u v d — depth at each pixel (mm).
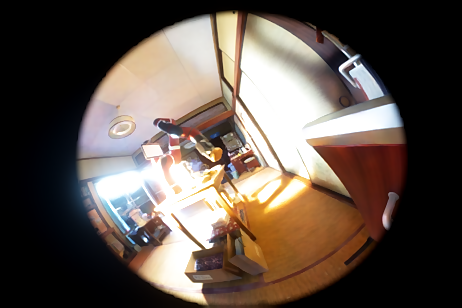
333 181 782
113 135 961
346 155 85
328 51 208
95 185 1019
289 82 618
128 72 580
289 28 217
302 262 407
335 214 620
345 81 265
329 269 254
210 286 389
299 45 303
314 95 517
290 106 808
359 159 72
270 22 243
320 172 928
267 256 585
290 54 406
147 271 508
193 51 895
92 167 1066
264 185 1951
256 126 1909
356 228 383
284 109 913
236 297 267
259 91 1070
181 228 765
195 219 1794
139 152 2686
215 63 1365
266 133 1835
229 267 445
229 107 2809
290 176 1751
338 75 284
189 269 463
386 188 52
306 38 221
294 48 345
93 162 1126
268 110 1269
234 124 4113
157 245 1167
